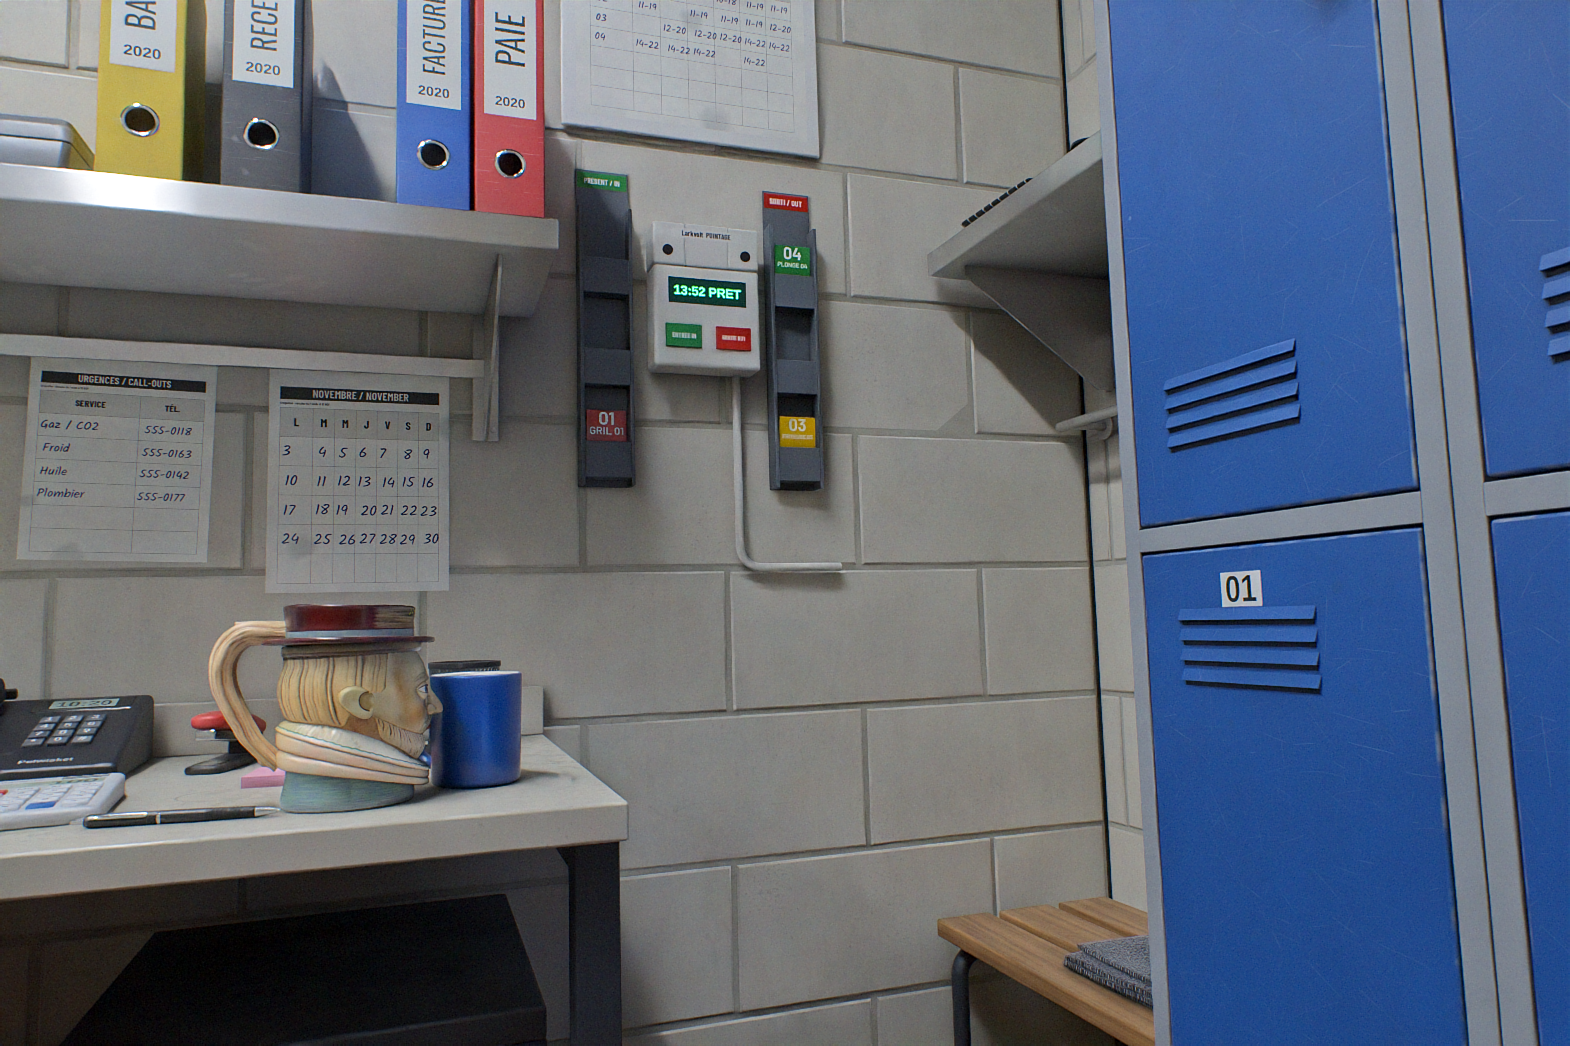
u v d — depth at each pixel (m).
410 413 1.322
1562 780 0.565
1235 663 0.789
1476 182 0.613
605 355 1.384
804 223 1.530
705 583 1.431
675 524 1.427
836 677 1.481
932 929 1.491
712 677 1.421
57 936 1.148
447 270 1.189
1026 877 1.550
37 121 1.027
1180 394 0.848
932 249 1.604
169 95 1.033
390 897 1.263
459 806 0.799
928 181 1.618
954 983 1.414
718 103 1.498
